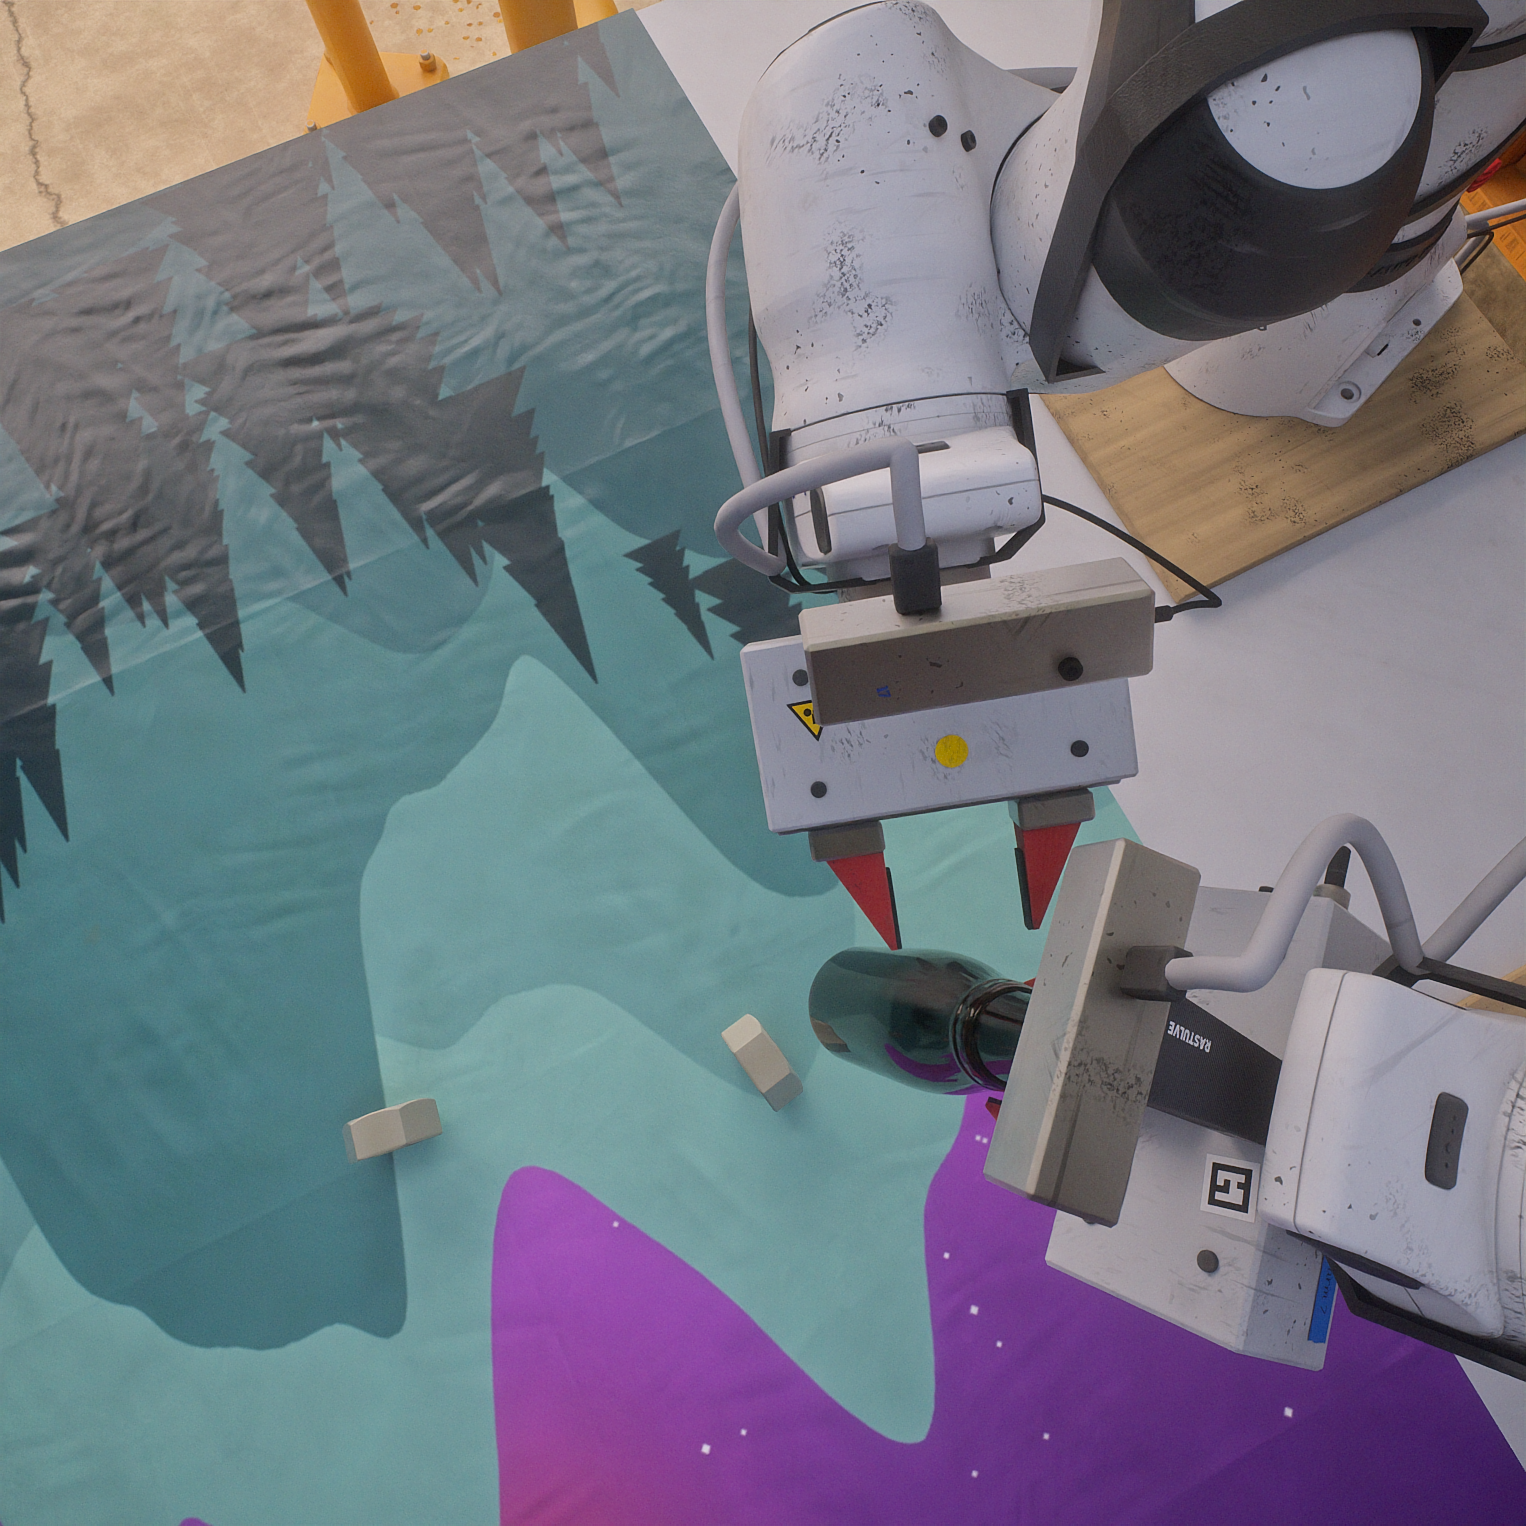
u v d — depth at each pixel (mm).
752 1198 603
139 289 762
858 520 314
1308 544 711
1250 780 668
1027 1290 590
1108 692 379
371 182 787
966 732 383
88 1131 612
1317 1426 573
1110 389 727
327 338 752
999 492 311
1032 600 274
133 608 697
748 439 396
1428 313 733
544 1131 612
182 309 758
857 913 645
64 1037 626
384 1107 616
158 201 782
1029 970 636
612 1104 616
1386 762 671
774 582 378
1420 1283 252
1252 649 691
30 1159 608
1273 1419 574
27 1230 598
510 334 753
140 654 689
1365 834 264
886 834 658
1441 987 635
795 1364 581
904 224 343
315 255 770
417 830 659
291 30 1996
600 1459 568
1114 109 283
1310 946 328
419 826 659
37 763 670
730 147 797
